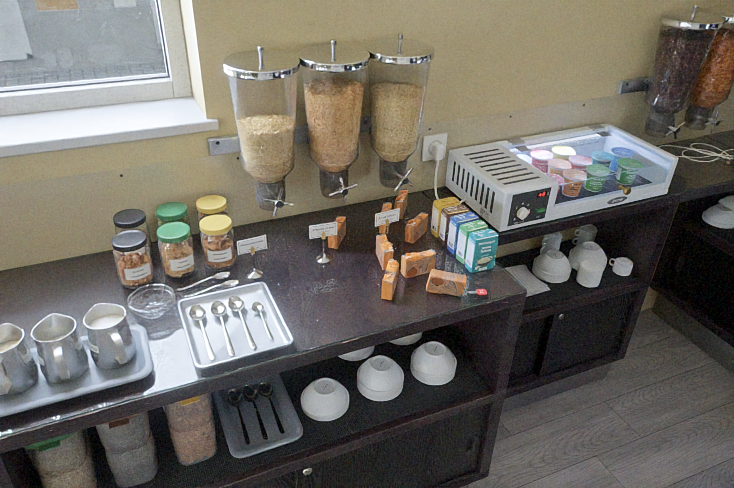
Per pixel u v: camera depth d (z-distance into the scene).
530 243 2.345
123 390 1.234
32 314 1.425
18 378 1.187
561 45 1.921
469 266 1.595
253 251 1.525
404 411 1.655
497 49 1.831
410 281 1.569
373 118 1.661
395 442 1.668
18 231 1.531
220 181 1.682
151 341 1.356
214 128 1.586
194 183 1.654
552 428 2.308
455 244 1.649
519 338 2.130
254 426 1.596
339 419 1.626
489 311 1.525
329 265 1.620
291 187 1.784
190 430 1.448
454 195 1.971
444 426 1.726
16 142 1.423
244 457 1.499
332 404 1.615
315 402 1.615
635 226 2.182
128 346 1.263
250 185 1.726
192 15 1.449
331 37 1.601
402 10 1.644
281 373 1.763
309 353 1.343
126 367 1.274
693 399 2.453
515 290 1.548
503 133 2.008
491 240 1.559
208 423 1.477
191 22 1.483
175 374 1.274
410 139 1.669
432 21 1.697
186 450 1.468
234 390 1.675
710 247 2.537
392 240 1.733
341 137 1.572
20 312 1.430
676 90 2.008
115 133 1.492
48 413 1.181
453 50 1.771
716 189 2.088
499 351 1.654
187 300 1.443
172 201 1.655
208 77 1.525
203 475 1.474
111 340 1.228
